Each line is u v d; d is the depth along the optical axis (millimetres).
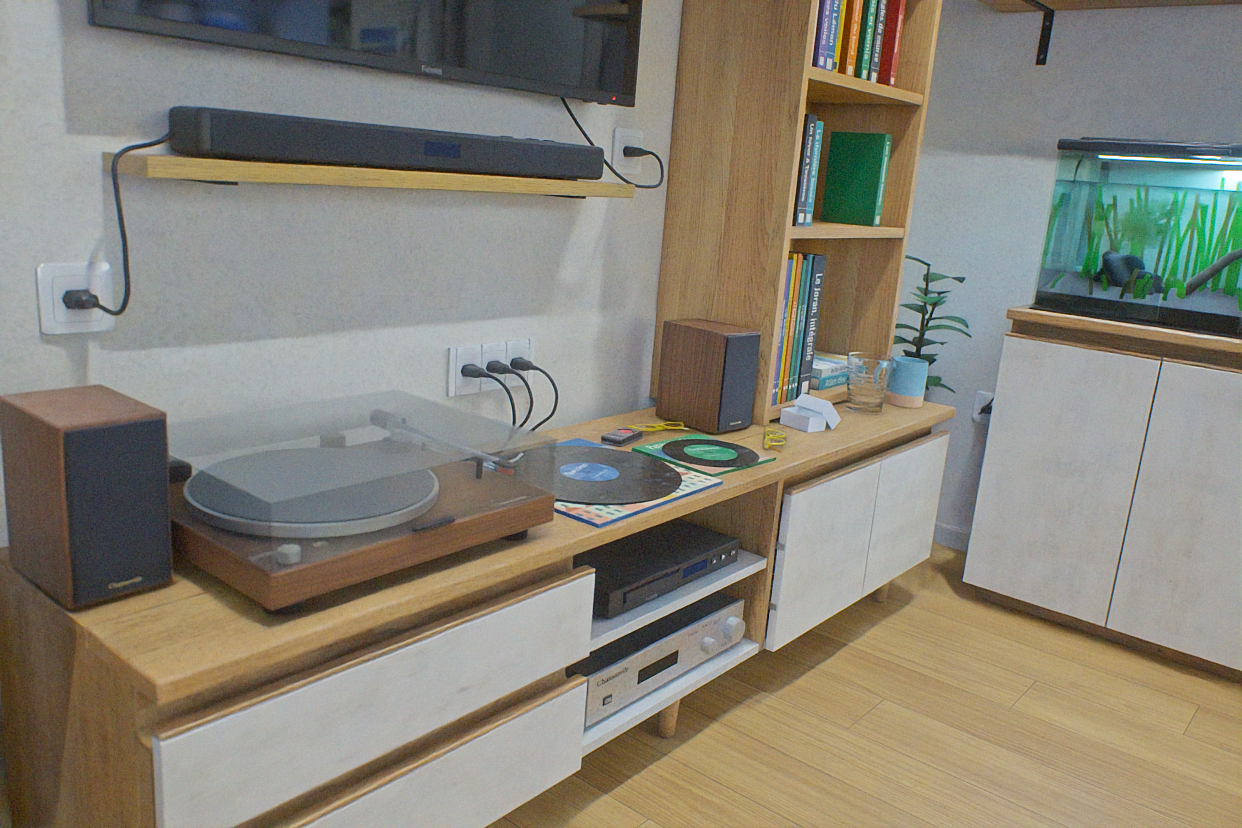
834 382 2313
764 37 1896
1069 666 2185
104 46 1201
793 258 2013
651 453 1744
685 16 2003
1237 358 2075
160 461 1057
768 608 1973
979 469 2787
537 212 1820
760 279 1977
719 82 1974
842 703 1955
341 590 1126
